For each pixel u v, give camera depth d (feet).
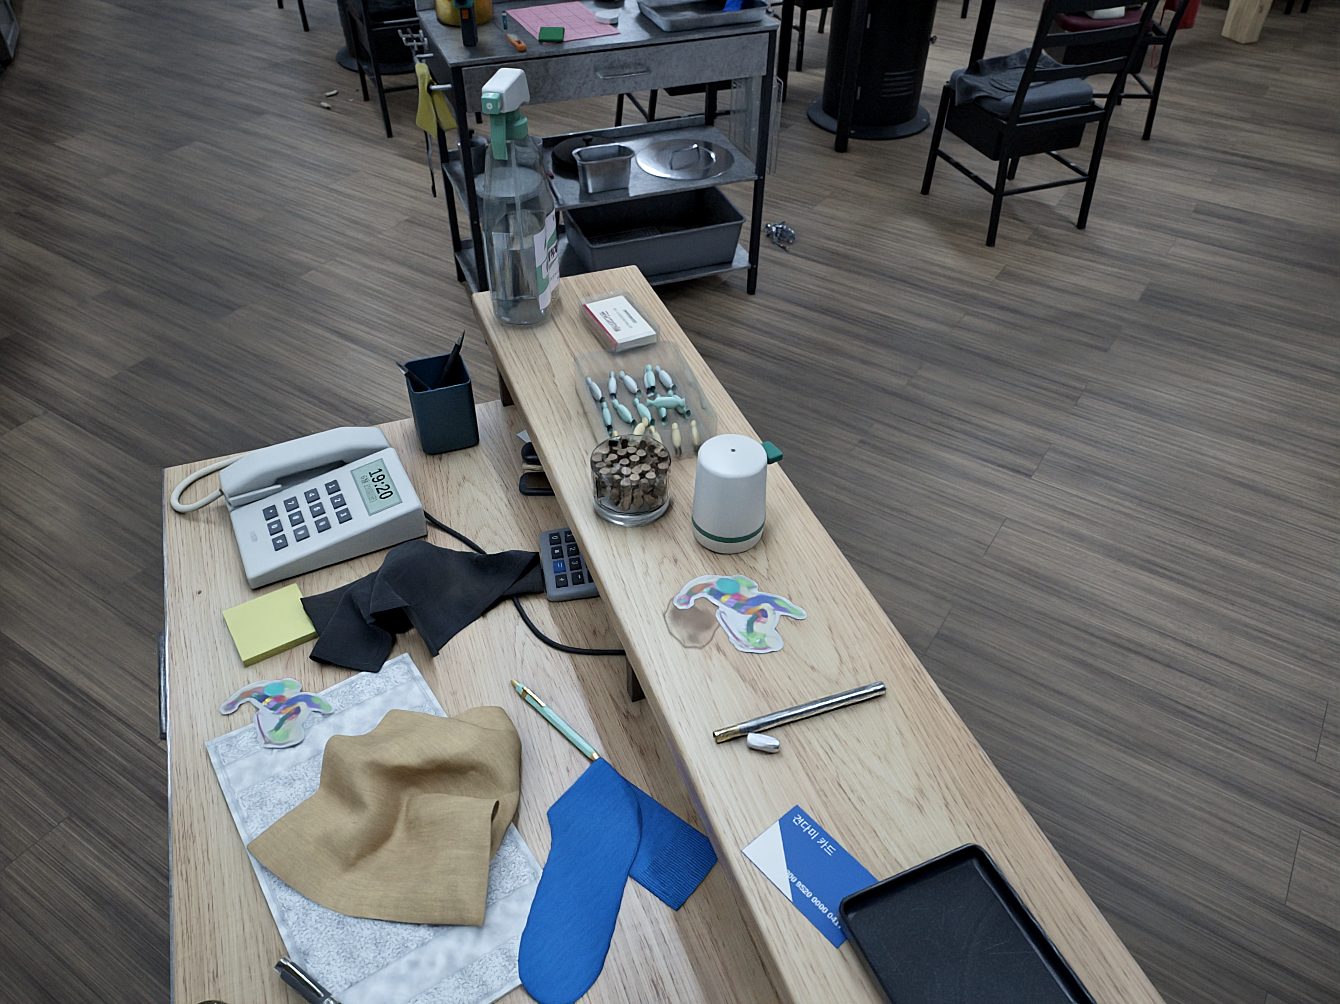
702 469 2.743
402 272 11.288
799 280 11.242
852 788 2.329
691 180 9.989
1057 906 2.127
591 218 11.091
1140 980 2.017
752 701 2.507
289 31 17.193
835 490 8.631
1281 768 6.639
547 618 3.398
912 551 8.092
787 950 2.052
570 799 2.870
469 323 10.526
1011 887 2.099
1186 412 9.492
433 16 9.204
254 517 3.630
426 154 13.611
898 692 2.532
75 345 10.144
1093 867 6.110
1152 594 7.771
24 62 15.922
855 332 10.466
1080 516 8.416
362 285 11.071
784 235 11.834
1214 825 6.328
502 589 3.439
